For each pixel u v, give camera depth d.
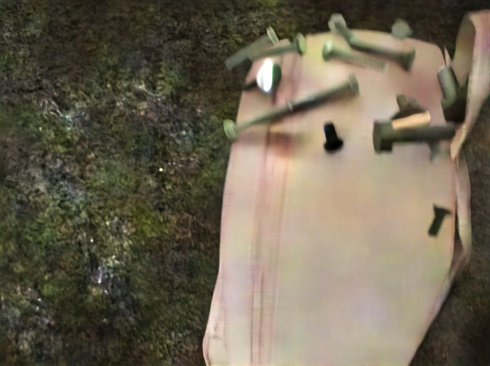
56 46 0.892
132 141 0.780
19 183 0.731
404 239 0.272
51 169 0.746
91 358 0.598
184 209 0.715
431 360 0.609
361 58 0.305
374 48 0.314
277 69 0.308
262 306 0.317
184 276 0.659
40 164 0.751
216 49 0.900
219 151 0.774
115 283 0.651
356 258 0.275
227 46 0.905
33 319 0.622
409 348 0.326
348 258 0.275
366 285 0.282
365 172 0.277
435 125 0.270
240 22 0.942
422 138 0.269
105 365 0.594
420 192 0.276
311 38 0.354
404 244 0.272
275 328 0.322
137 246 0.681
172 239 0.688
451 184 0.284
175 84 0.849
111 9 0.952
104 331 0.616
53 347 0.604
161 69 0.868
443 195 0.280
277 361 0.349
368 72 0.307
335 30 0.355
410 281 0.280
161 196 0.726
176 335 0.616
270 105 0.304
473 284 0.665
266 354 0.350
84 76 0.853
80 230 0.692
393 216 0.272
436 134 0.269
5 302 0.633
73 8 0.950
